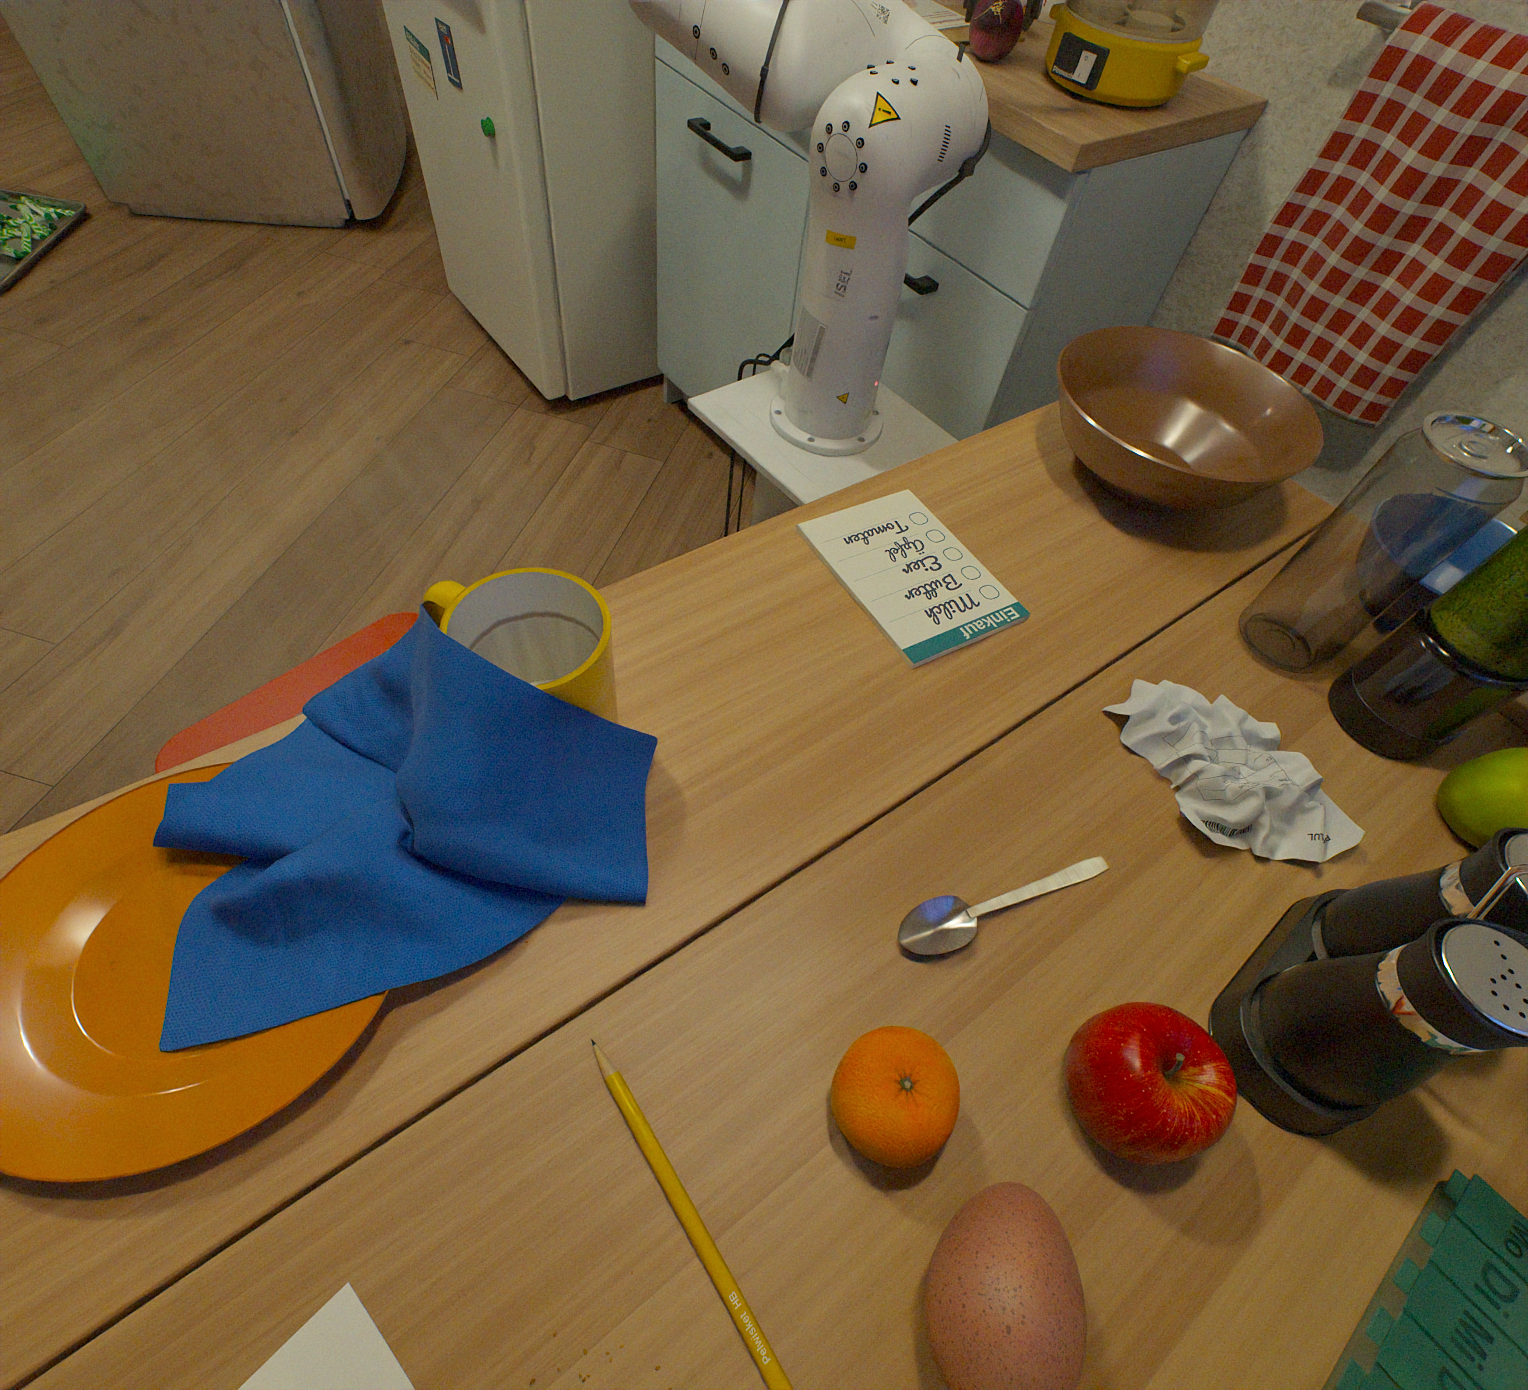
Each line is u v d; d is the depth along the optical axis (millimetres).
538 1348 302
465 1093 348
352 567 1503
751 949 401
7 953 351
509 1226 322
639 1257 321
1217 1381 321
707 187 1395
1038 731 502
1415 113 836
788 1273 324
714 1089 361
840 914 417
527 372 1810
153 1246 308
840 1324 316
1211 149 984
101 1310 296
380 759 433
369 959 361
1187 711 506
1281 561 629
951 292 1074
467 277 1857
